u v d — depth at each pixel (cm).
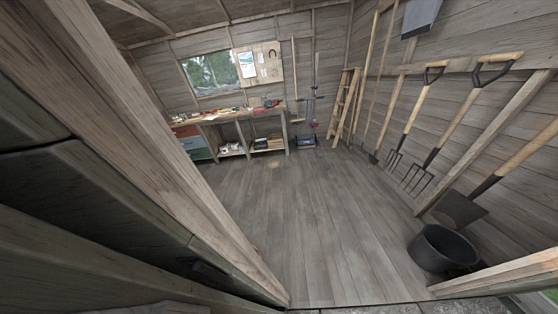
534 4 45.7
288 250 102.4
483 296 66.6
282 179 178.3
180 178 11.4
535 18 46.0
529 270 37.7
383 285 76.7
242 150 231.4
